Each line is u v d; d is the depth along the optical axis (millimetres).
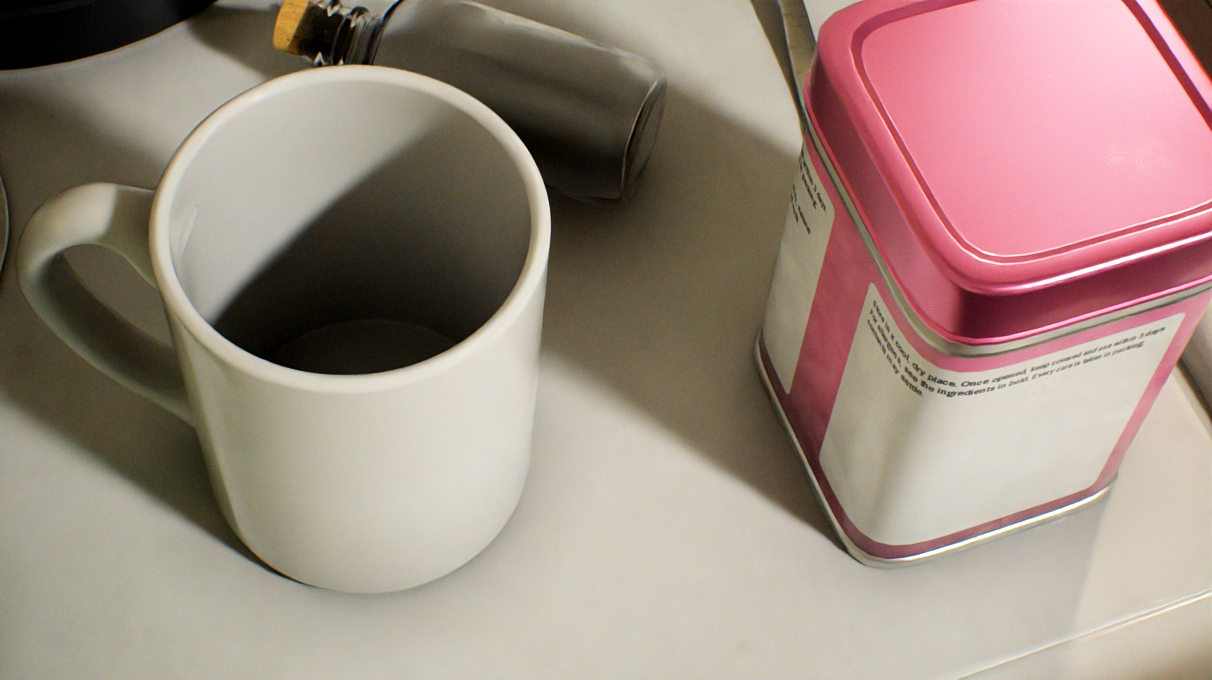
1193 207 378
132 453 466
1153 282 380
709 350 491
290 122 416
